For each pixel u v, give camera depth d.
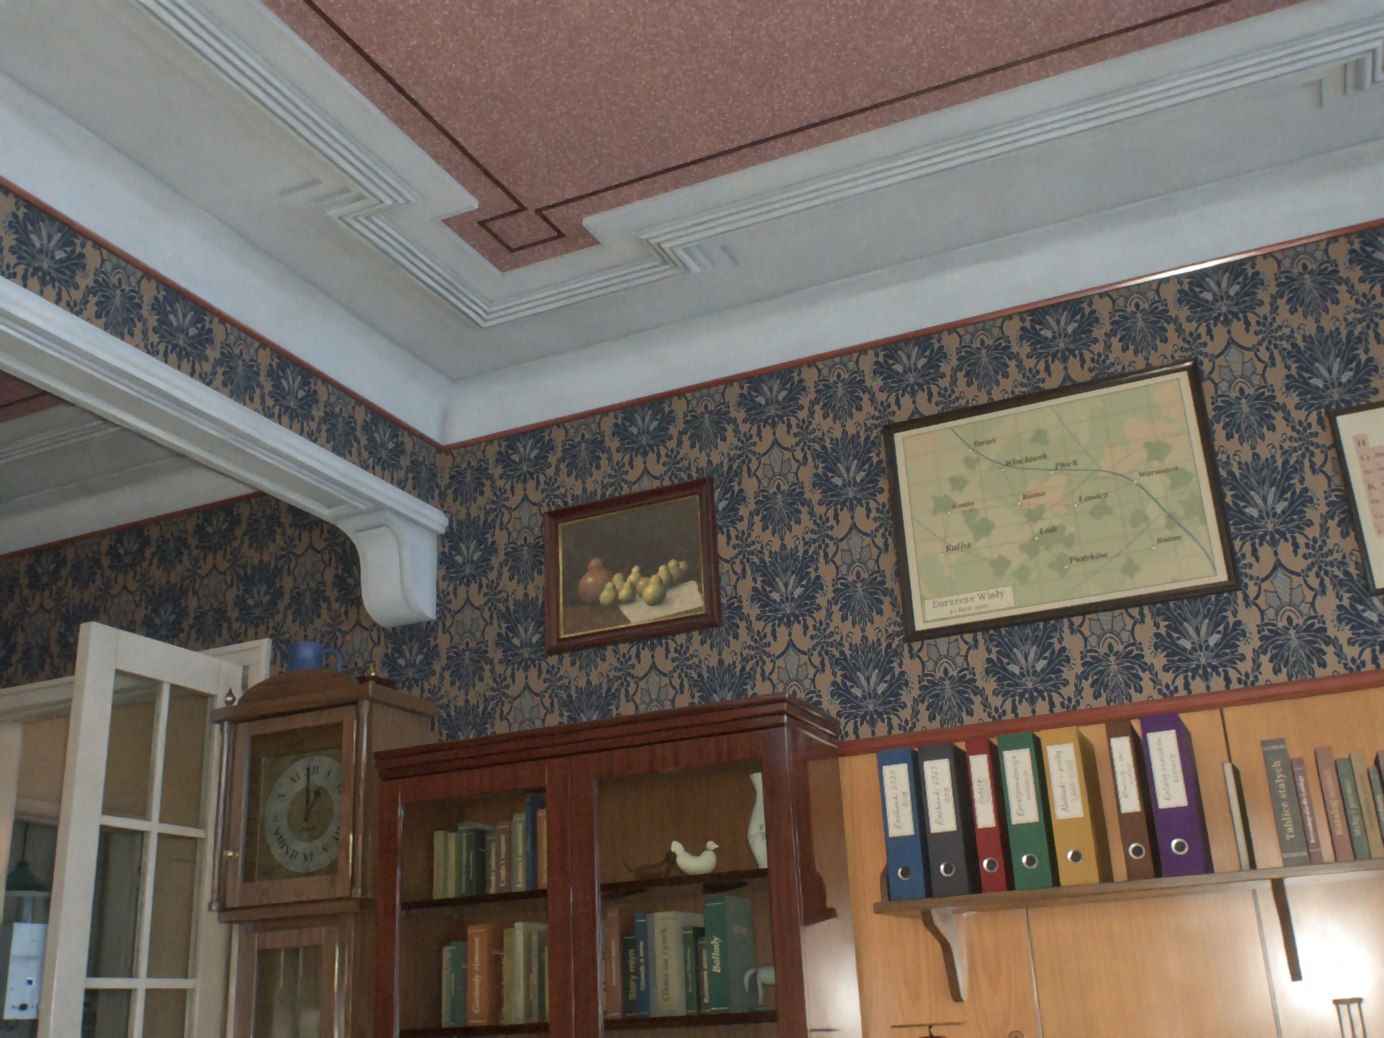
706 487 3.605
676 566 3.591
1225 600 2.991
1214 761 2.883
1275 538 2.986
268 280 3.348
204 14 2.474
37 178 2.775
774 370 3.641
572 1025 2.899
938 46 2.698
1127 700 3.014
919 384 3.461
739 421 3.650
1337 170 3.124
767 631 3.430
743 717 2.942
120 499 4.551
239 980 3.439
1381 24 2.646
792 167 3.037
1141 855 2.646
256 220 3.137
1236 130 2.996
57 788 5.440
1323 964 2.684
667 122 2.887
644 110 2.844
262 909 3.433
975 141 2.951
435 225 3.184
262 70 2.616
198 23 2.487
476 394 4.004
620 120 2.872
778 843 2.832
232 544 4.291
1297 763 2.634
